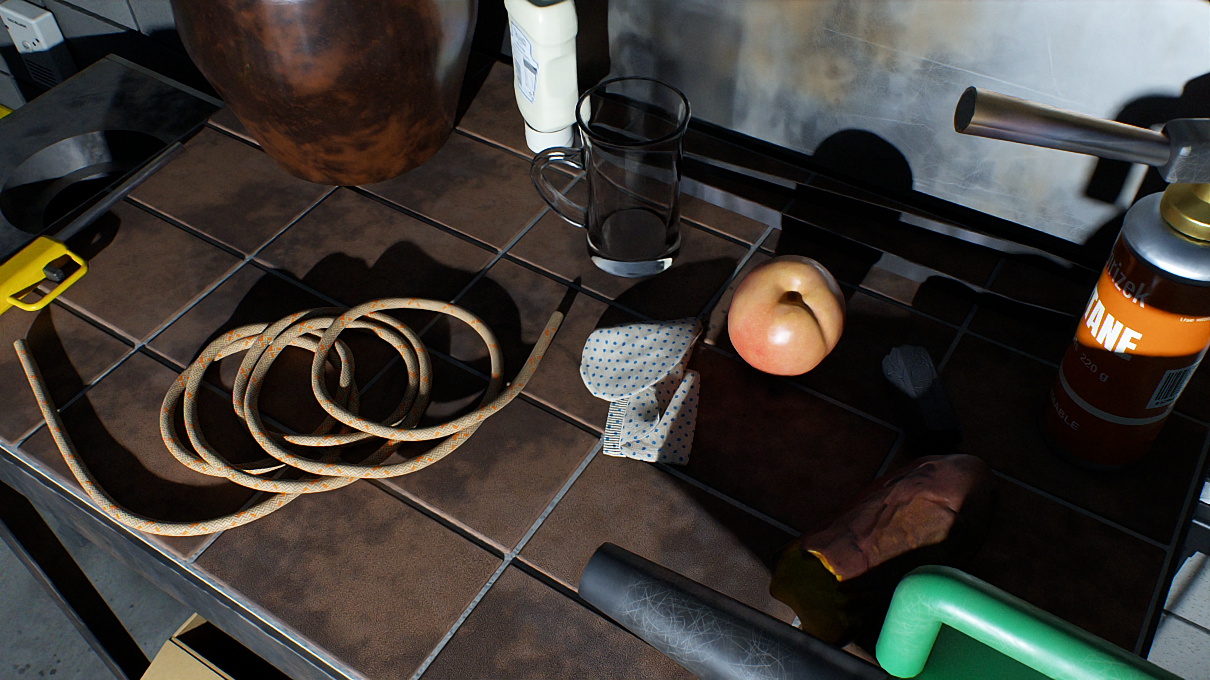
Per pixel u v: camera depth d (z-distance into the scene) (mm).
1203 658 1040
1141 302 581
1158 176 737
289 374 756
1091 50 707
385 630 622
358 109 799
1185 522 662
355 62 766
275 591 641
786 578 599
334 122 807
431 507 678
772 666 534
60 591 1048
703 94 912
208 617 690
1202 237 550
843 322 709
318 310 777
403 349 756
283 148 850
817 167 910
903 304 787
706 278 809
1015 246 802
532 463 698
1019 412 715
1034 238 823
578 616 624
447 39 805
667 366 722
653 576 573
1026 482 679
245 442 716
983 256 816
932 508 601
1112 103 722
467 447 708
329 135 821
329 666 614
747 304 702
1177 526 656
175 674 1072
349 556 656
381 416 728
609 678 598
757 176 869
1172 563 643
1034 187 795
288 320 767
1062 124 519
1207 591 978
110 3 1382
